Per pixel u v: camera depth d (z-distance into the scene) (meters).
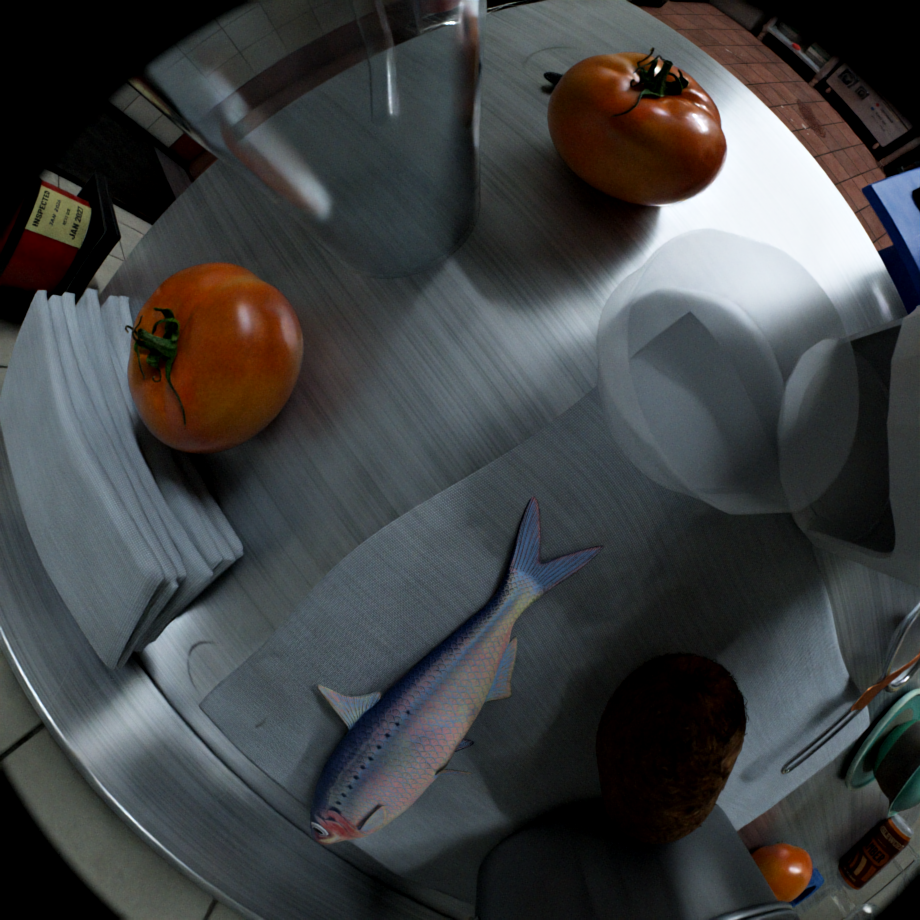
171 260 0.140
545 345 0.151
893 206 0.124
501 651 0.159
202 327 0.092
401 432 0.156
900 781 0.137
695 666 0.139
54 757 0.086
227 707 0.179
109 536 0.096
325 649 0.171
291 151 0.132
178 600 0.131
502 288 0.147
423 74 0.124
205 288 0.094
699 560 0.164
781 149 0.127
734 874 0.110
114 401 0.116
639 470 0.158
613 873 0.125
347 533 0.163
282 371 0.116
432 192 0.139
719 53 0.728
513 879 0.145
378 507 0.161
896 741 0.166
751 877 0.108
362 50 0.766
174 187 0.678
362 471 0.159
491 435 0.156
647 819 0.117
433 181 0.138
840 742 0.189
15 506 0.122
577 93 0.084
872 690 0.157
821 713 0.183
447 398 0.154
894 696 0.186
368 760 0.151
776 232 0.138
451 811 0.189
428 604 0.167
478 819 0.191
